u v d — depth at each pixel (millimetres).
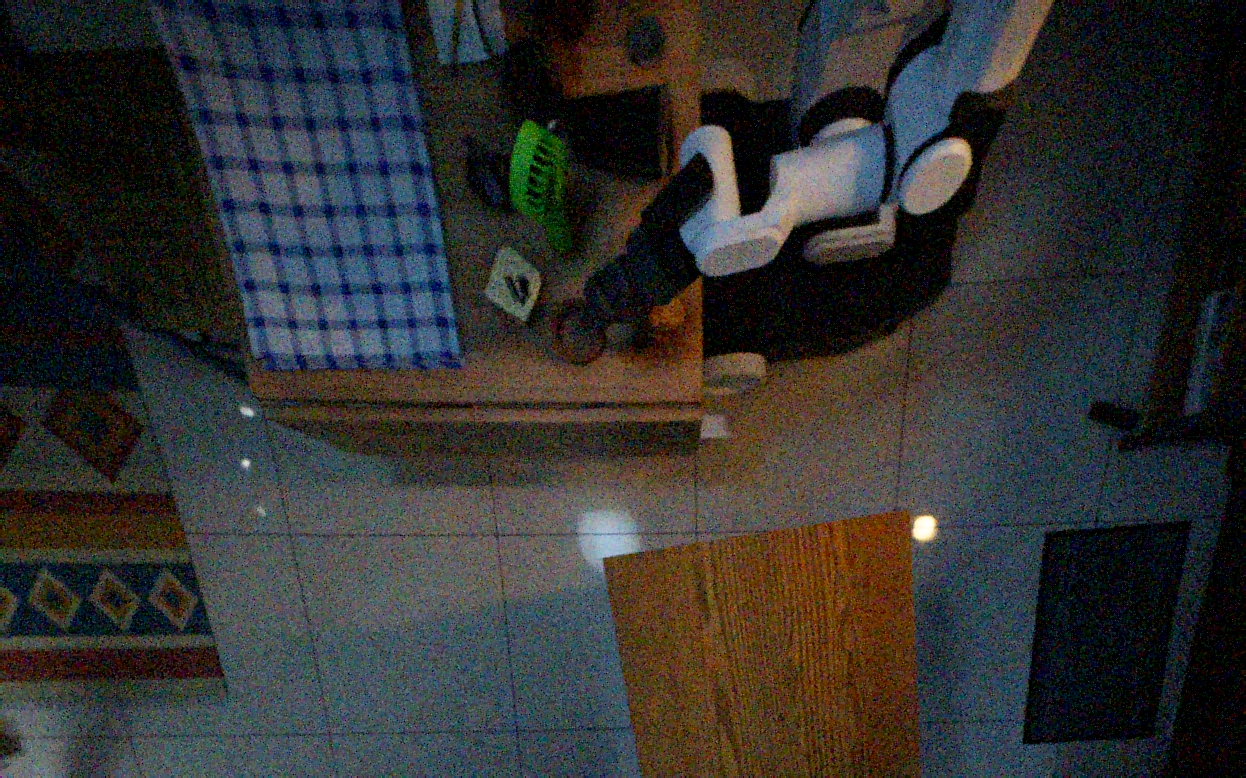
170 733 2102
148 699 2071
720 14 1640
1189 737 2078
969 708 2124
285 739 2113
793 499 1934
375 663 2049
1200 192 1673
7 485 1897
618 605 1062
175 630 2009
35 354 1812
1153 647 2073
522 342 1159
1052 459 1919
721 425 1875
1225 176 1662
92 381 1827
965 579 2009
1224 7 1633
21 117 1686
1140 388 1875
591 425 1243
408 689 2074
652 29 1044
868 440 1893
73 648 2021
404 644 2034
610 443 1396
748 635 1080
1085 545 1982
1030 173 1735
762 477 1915
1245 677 1883
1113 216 1765
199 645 2022
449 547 1955
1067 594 2021
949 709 2124
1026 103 1698
